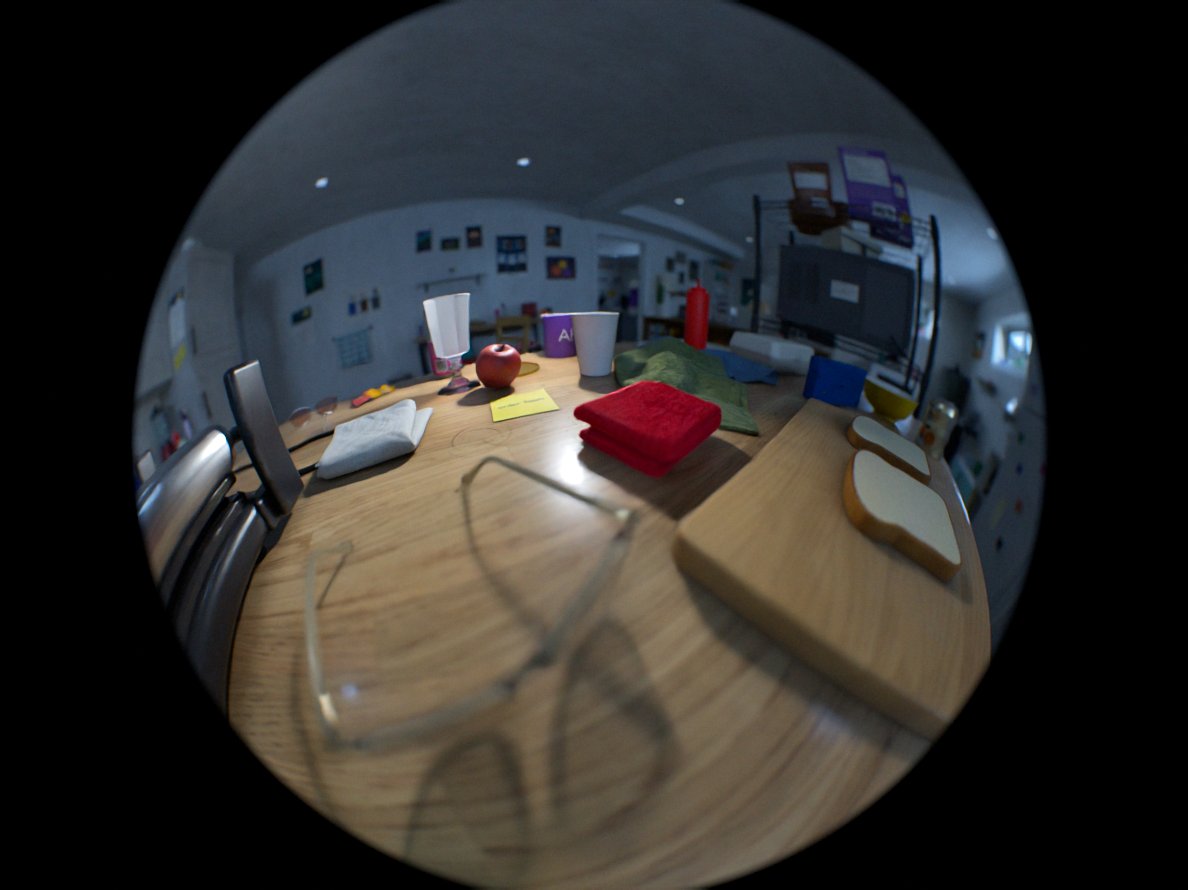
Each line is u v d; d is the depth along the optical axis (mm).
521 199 2198
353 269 1595
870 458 127
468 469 195
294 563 86
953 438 920
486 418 282
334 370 1910
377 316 1999
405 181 1128
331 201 801
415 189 1330
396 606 89
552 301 3038
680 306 2235
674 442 165
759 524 109
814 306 544
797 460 156
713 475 183
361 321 1909
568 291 3082
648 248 3335
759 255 615
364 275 1707
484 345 2839
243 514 62
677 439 169
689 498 163
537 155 1297
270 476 92
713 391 326
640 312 3906
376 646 67
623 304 6905
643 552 127
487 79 344
